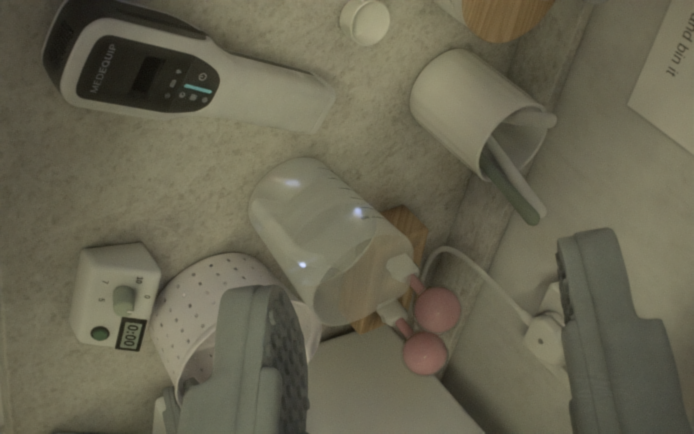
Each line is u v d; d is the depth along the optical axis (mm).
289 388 165
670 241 764
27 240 659
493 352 998
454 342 1039
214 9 624
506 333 974
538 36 821
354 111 778
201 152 706
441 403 925
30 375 755
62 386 789
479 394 1035
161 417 843
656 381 129
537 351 852
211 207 753
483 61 794
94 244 703
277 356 163
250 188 766
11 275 672
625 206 799
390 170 861
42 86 583
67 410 814
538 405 953
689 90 708
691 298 756
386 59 758
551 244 889
